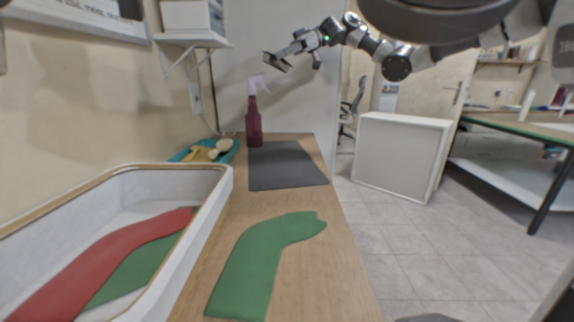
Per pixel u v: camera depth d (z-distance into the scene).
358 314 0.231
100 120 0.401
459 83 1.846
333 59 0.892
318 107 0.970
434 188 2.182
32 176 0.295
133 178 0.420
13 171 0.274
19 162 0.280
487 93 2.834
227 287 0.256
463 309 1.074
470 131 2.537
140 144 0.509
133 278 0.262
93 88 0.386
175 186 0.429
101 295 0.241
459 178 2.478
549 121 1.957
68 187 0.344
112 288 0.249
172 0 0.531
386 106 4.736
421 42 0.122
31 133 0.293
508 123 1.858
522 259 1.369
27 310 0.216
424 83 2.335
